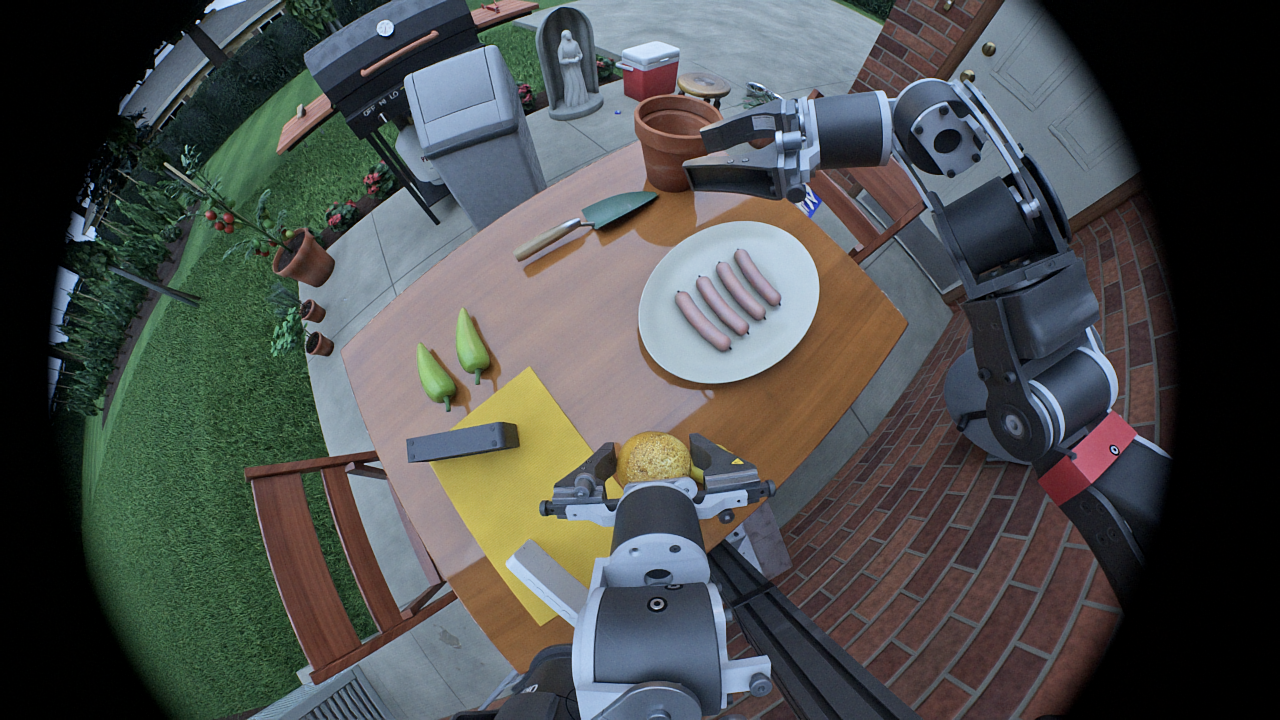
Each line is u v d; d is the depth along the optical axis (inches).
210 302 70.66
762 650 8.24
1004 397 4.46
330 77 22.00
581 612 4.07
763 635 8.90
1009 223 3.33
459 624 37.54
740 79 69.66
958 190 32.46
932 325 46.06
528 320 17.99
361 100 27.63
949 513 17.80
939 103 3.40
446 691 33.84
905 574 17.01
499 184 38.94
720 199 19.82
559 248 19.24
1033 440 3.59
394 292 53.75
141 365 69.54
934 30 17.72
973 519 15.00
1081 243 15.64
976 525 14.33
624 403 16.43
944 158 4.27
